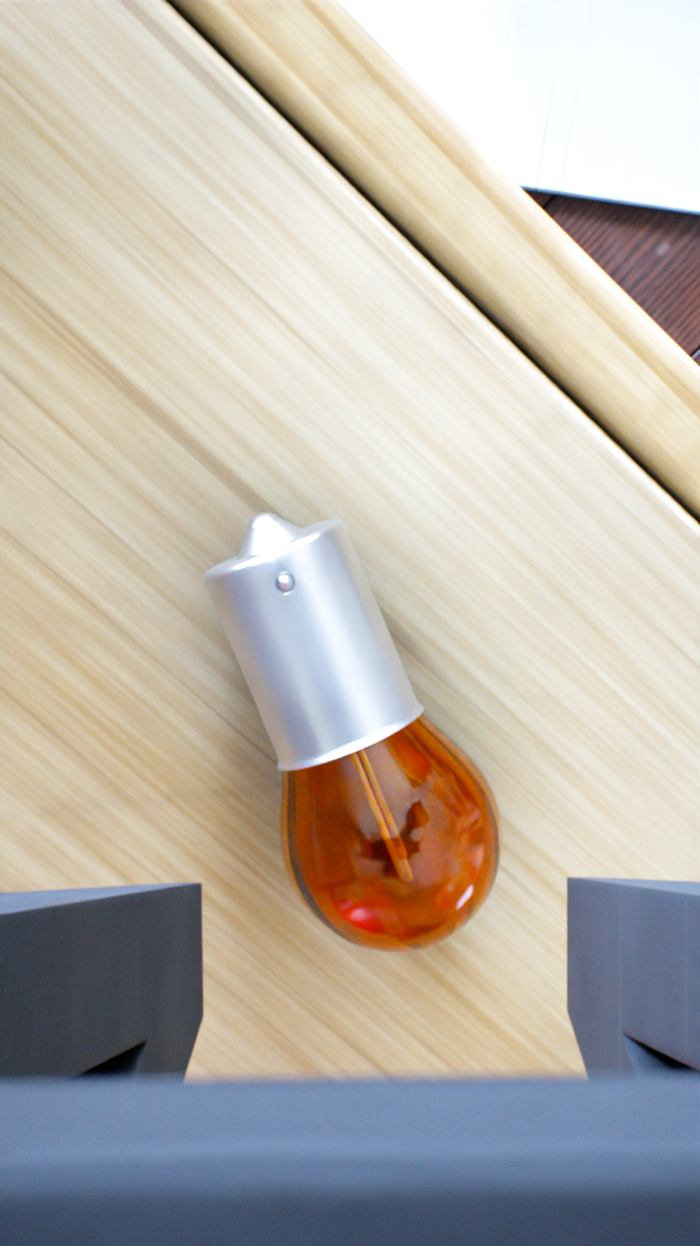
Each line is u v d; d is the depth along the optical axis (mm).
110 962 109
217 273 186
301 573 178
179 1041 128
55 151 182
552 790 202
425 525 194
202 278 186
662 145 1064
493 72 1046
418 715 184
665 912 107
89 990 105
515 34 1043
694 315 1100
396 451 192
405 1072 208
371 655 181
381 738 180
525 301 190
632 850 205
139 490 190
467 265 189
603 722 201
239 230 186
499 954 206
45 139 182
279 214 186
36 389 187
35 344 186
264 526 182
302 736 181
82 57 181
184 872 200
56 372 187
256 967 203
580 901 131
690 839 205
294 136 185
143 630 194
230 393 189
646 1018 112
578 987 132
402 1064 207
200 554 192
